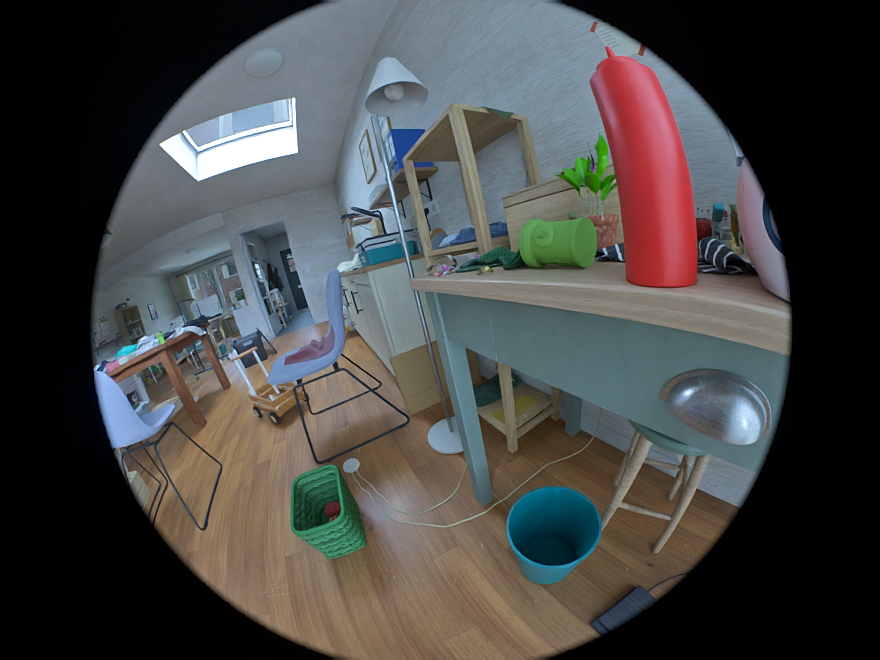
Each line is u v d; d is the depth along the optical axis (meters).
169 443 1.204
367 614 0.381
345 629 0.325
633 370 0.177
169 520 0.544
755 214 0.059
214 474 0.931
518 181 0.785
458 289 0.343
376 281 1.127
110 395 0.406
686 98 0.227
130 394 1.973
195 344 4.872
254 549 0.551
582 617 0.276
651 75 0.071
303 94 1.479
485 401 1.070
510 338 0.319
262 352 2.845
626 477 0.401
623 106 0.095
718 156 0.245
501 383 0.793
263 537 0.611
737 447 0.093
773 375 0.068
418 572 0.508
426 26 0.705
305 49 0.938
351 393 1.618
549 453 0.831
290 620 0.315
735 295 0.086
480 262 0.440
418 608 0.401
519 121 0.629
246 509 0.733
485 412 1.015
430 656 0.255
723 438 0.092
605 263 0.243
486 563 0.506
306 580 0.470
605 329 0.192
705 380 0.116
